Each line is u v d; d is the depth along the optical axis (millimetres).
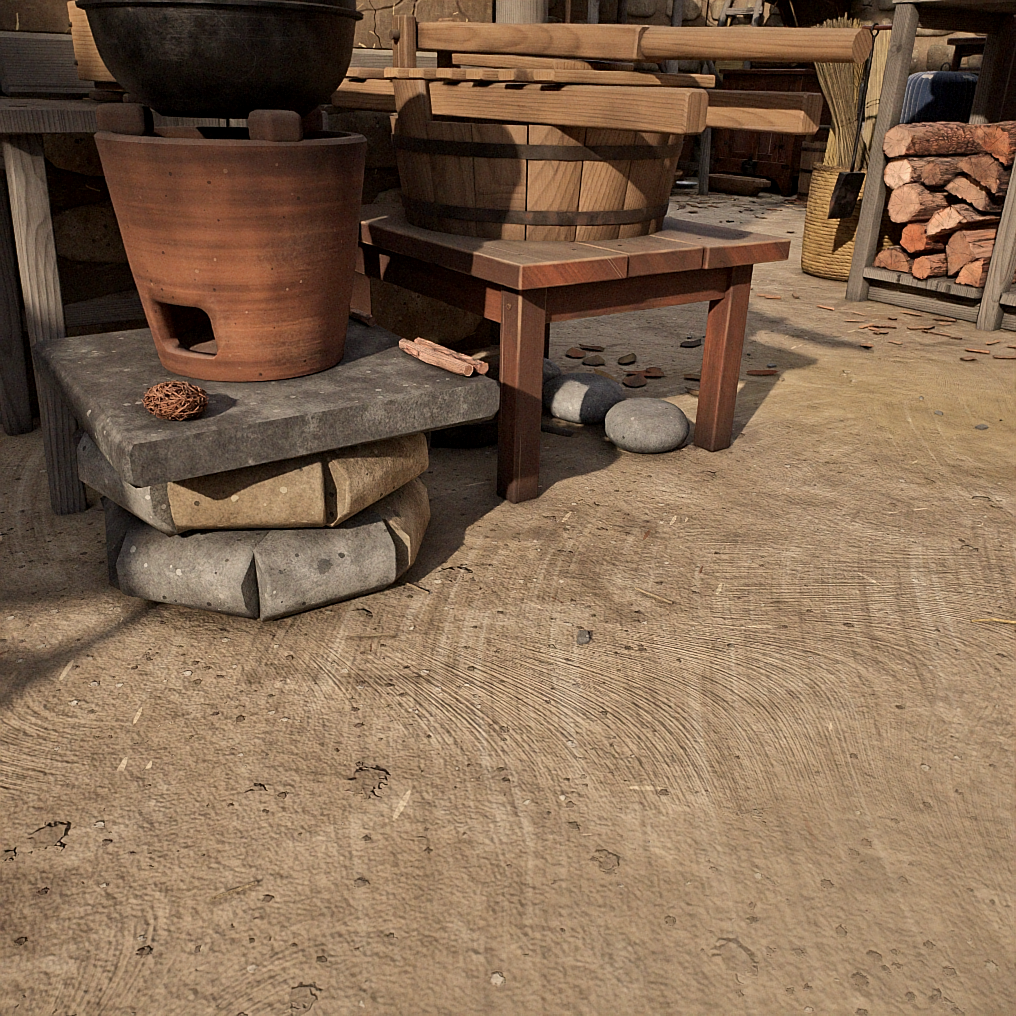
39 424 1570
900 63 2428
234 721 860
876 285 2671
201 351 1004
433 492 1353
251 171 867
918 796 793
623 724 872
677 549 1206
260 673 931
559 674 943
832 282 2945
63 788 774
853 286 2676
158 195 878
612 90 1123
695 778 806
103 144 892
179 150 850
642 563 1168
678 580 1130
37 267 1149
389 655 966
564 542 1216
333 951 636
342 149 919
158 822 742
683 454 1521
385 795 777
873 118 2946
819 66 2756
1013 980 630
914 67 5012
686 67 6047
